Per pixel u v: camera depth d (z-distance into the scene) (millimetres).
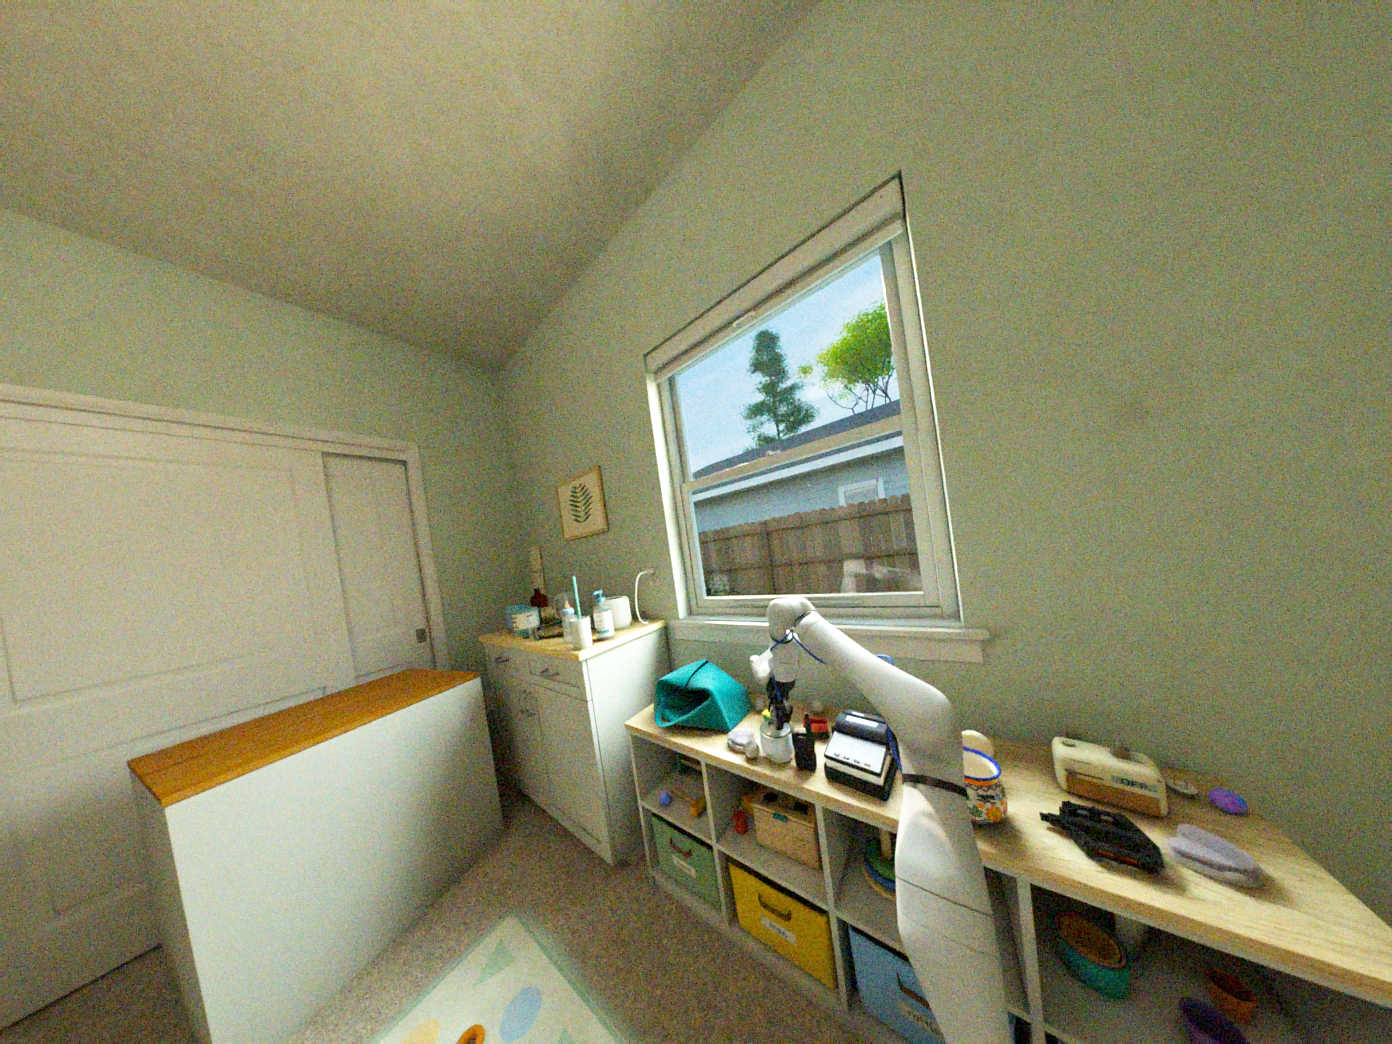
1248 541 544
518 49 867
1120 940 556
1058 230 643
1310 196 478
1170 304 570
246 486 1363
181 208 1084
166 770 855
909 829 390
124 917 1045
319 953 885
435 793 1197
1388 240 445
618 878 1150
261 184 1060
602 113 1024
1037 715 733
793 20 885
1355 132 450
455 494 1990
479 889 1175
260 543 1378
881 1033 664
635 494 1507
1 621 949
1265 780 553
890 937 631
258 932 797
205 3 716
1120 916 553
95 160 931
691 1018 770
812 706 986
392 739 1102
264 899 814
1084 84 602
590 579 1805
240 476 1352
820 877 765
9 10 670
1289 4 468
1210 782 565
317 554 1509
